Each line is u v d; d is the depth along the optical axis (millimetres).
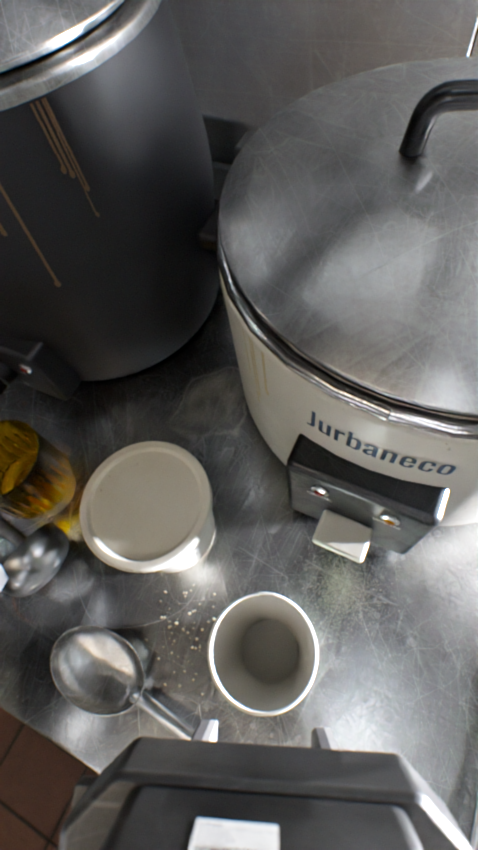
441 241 264
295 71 539
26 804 1089
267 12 500
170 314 494
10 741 1152
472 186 277
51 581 470
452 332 251
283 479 497
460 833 131
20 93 279
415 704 389
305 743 384
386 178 290
